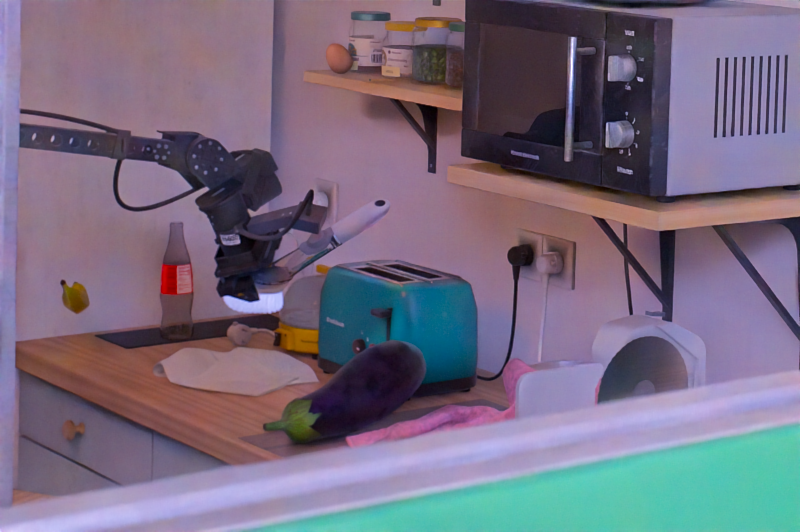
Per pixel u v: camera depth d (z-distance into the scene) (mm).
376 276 3765
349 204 4279
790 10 3243
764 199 3160
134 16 4190
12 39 2038
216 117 4317
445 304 3720
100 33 4149
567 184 3236
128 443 3739
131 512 466
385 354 3517
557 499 500
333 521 462
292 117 4431
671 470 522
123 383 3758
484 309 3954
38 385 3994
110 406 3731
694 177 3086
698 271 3520
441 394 3758
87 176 4154
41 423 3987
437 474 497
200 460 3555
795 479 549
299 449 3385
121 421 3756
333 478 498
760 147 3161
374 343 3730
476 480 494
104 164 4174
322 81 3969
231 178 3339
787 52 3181
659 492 520
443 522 480
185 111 4273
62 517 457
